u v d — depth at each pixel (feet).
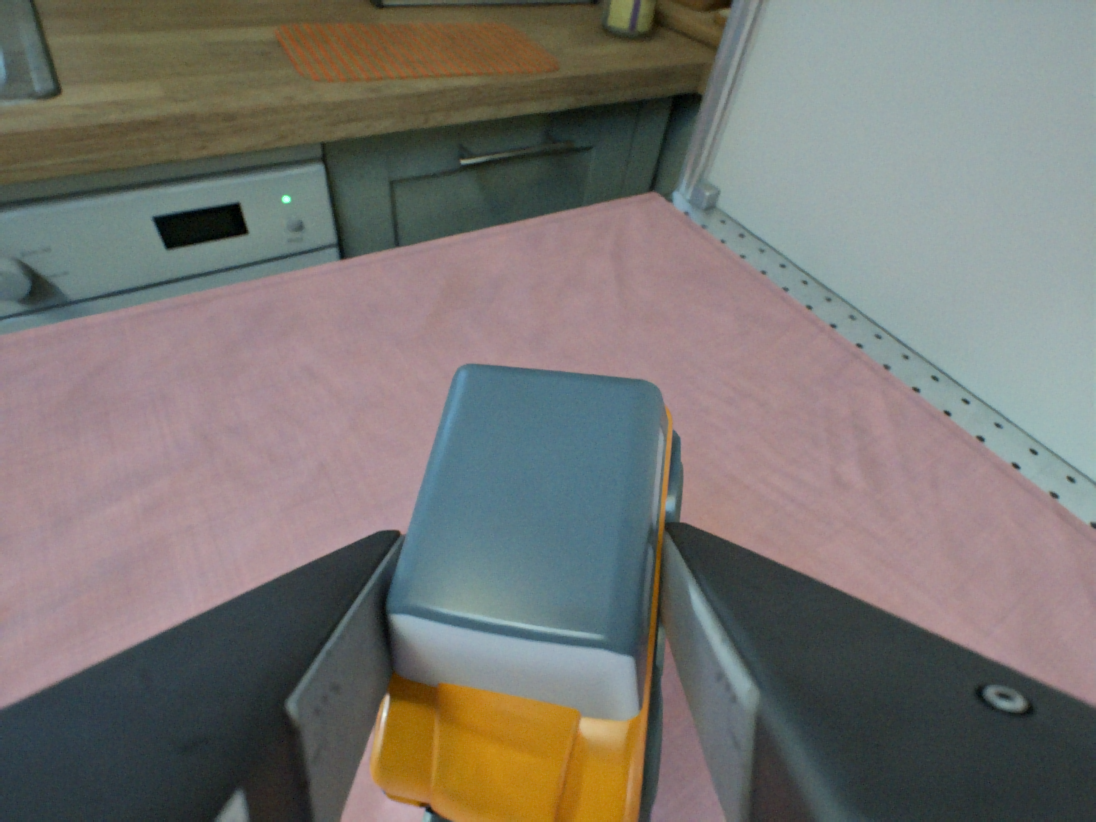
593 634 0.262
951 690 0.189
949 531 1.055
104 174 1.656
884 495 1.092
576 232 1.570
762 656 0.213
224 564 0.837
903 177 1.300
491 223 2.678
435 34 2.276
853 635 0.223
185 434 0.976
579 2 2.904
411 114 1.949
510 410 0.323
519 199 2.674
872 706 0.182
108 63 1.732
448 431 0.322
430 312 1.269
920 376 1.354
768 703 0.194
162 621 0.775
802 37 1.382
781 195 1.576
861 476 1.116
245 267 2.078
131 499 0.885
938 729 0.171
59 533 0.836
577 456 0.305
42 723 0.182
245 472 0.943
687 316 1.384
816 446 1.153
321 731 0.216
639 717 0.296
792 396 1.243
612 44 2.515
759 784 0.199
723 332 1.361
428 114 1.982
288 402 1.050
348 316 1.225
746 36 1.454
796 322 1.427
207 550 0.848
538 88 2.154
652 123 2.784
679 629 0.304
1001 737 0.168
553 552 0.282
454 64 2.087
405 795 0.307
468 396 0.331
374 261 1.365
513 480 0.302
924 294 1.349
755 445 1.133
